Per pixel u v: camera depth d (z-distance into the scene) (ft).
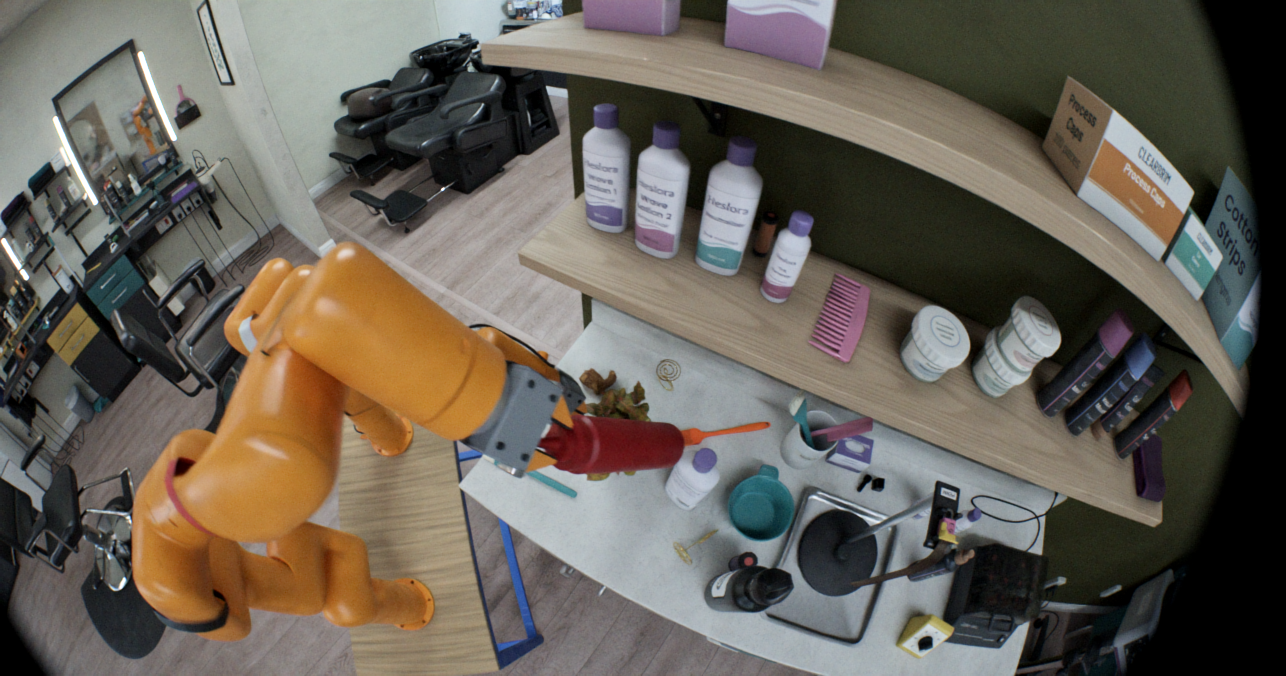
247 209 8.799
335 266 0.614
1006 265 1.218
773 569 1.291
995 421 1.070
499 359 0.859
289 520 0.531
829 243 1.789
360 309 0.623
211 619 0.529
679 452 1.376
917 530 1.821
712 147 1.858
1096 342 0.736
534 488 2.383
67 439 3.970
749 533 2.055
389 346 0.657
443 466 2.942
